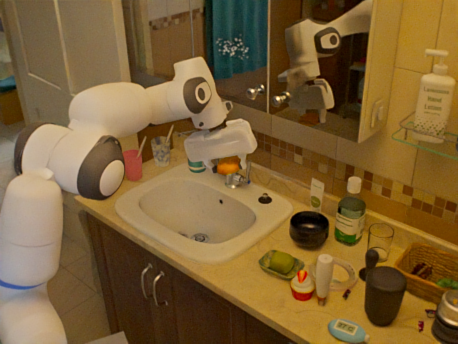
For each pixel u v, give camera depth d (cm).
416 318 132.2
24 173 92.4
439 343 125.0
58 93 241.6
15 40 254.5
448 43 125.2
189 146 142.5
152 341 196.3
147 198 184.7
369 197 160.1
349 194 165.0
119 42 190.7
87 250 291.6
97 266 201.8
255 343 147.8
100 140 92.9
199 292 158.5
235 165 140.9
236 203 179.3
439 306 125.4
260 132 180.9
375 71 129.5
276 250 153.8
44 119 268.6
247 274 148.4
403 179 149.3
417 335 127.4
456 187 138.9
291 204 175.0
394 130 145.0
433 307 135.4
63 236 307.4
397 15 128.6
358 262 151.8
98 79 212.7
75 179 90.6
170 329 180.7
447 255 142.6
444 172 139.6
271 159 182.4
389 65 134.5
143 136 230.5
